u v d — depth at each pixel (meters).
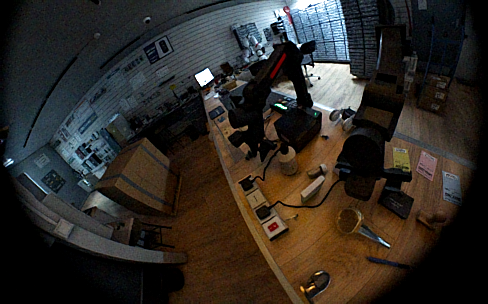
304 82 0.477
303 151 0.410
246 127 0.727
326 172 0.269
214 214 0.778
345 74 1.908
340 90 1.615
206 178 1.260
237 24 2.334
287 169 0.332
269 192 0.318
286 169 0.334
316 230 0.140
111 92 1.573
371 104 0.111
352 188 0.088
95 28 0.511
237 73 2.276
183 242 0.480
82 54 0.565
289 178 0.337
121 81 1.657
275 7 2.760
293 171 0.333
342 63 2.355
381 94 0.094
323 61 2.967
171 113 1.800
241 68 2.567
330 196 0.207
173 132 2.432
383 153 0.090
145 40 1.675
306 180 0.299
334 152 0.328
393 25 0.097
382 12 0.653
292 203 0.249
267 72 0.340
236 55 2.666
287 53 0.381
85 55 0.625
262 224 0.205
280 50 0.368
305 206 0.218
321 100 1.674
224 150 0.613
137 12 0.858
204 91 2.138
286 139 0.442
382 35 0.122
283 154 0.315
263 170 0.415
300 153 0.409
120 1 0.526
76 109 1.054
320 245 0.097
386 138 0.083
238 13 2.408
